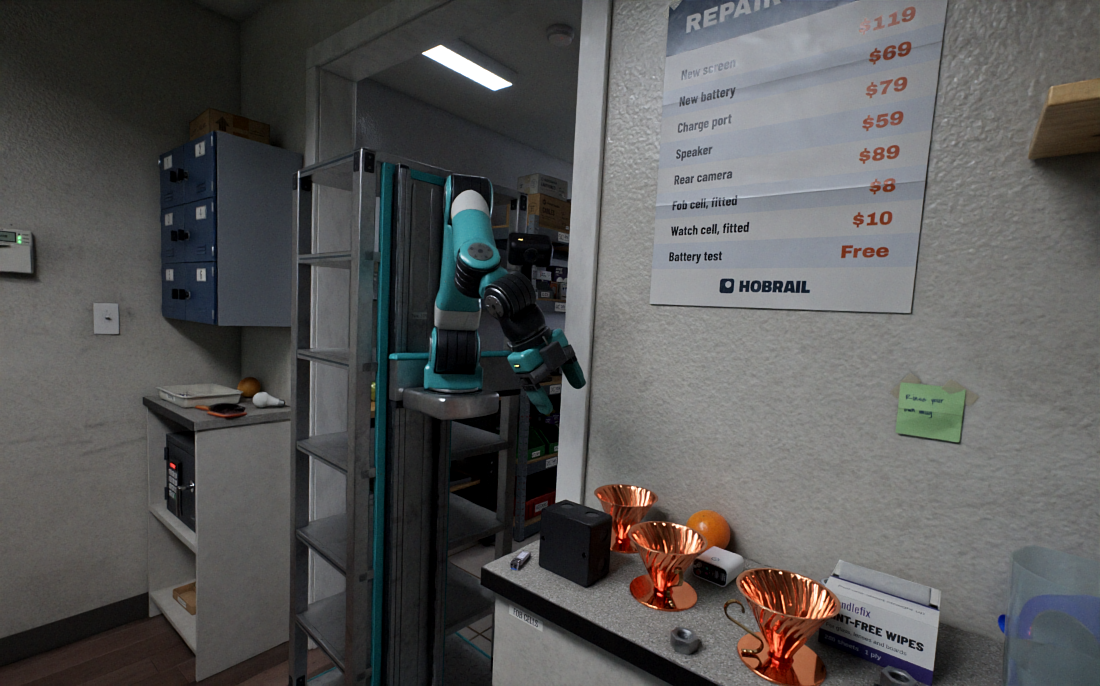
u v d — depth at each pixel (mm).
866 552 801
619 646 673
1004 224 691
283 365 2020
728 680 598
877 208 776
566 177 3940
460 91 2725
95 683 1726
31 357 1768
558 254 3935
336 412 1930
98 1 1824
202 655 1751
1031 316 678
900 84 755
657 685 665
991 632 713
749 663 624
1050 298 666
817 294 830
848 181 798
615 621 703
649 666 646
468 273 830
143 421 2022
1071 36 649
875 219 778
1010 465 694
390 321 1253
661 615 722
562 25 2038
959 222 720
